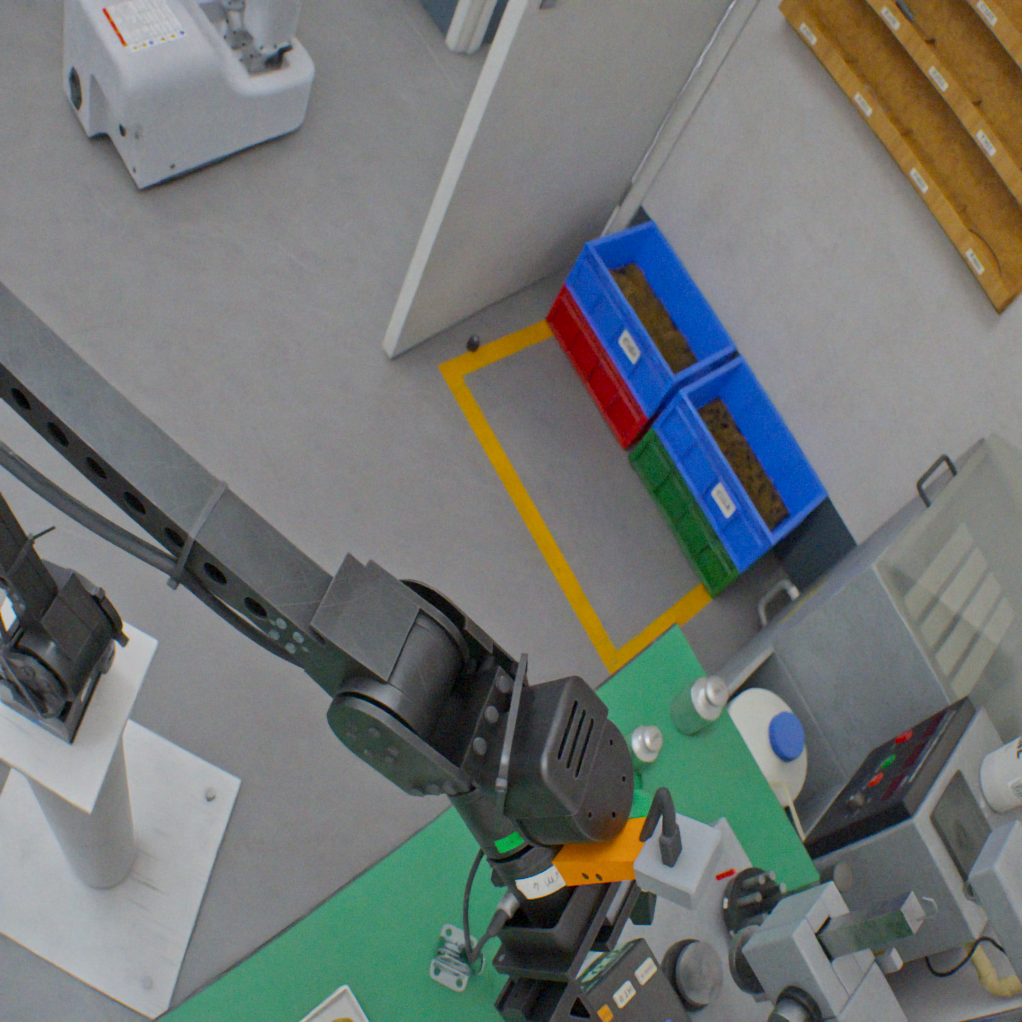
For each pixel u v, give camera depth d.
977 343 1.803
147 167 2.042
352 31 2.732
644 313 2.417
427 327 2.214
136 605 1.670
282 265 2.193
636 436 2.422
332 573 1.886
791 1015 0.680
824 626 1.527
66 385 0.409
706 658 2.205
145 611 1.673
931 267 1.841
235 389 1.980
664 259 2.425
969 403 1.861
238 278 2.118
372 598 0.445
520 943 0.489
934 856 1.118
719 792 1.093
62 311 1.870
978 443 1.736
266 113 2.244
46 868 1.372
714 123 2.190
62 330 1.850
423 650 0.449
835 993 0.678
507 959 0.496
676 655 1.160
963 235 1.657
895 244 1.896
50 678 0.655
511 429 2.267
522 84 1.658
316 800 1.658
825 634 1.530
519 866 0.476
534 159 1.941
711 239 2.319
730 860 0.986
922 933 1.166
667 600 2.235
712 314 2.354
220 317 2.047
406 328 2.126
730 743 1.134
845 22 1.795
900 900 0.628
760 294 2.248
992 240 1.688
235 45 2.288
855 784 1.395
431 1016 0.834
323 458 2.000
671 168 2.349
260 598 0.429
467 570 2.030
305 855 1.602
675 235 2.413
